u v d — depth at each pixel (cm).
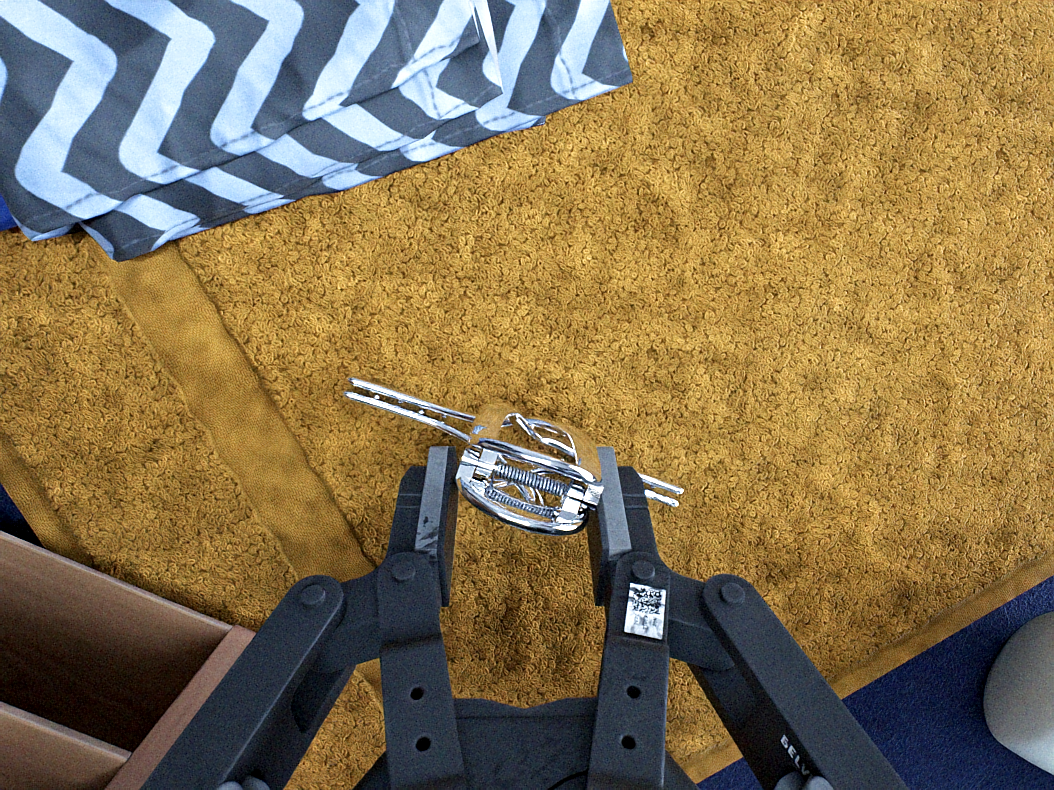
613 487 16.6
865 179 20.7
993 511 22.4
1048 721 20.6
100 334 19.4
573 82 19.2
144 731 19.6
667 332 20.7
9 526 20.2
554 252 20.1
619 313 20.5
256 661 12.6
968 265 21.3
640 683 11.9
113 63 16.4
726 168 20.3
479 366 20.4
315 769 21.5
